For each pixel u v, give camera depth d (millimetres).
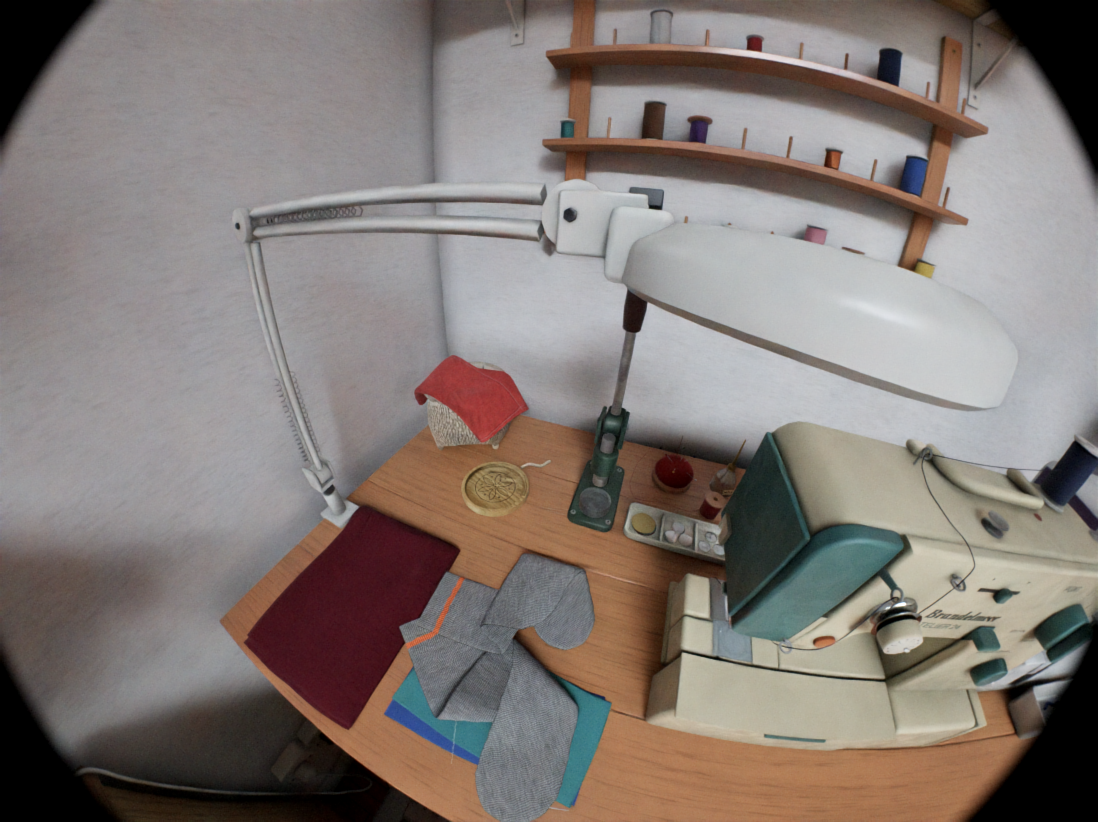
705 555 373
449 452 562
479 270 567
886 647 95
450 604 318
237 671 282
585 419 649
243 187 230
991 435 307
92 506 143
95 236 119
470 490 475
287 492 371
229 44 145
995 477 118
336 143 310
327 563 337
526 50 343
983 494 102
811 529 124
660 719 199
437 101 423
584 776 182
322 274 361
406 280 516
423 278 557
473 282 585
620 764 190
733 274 61
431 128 448
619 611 326
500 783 174
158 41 89
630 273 96
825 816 110
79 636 106
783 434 184
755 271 57
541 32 322
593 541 413
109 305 145
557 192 113
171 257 188
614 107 356
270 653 229
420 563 355
